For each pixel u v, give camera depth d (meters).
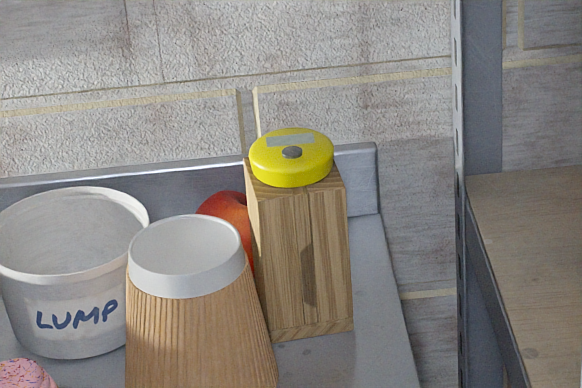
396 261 1.258
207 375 0.987
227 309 0.977
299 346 1.074
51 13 1.127
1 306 1.143
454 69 1.155
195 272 0.960
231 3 1.133
